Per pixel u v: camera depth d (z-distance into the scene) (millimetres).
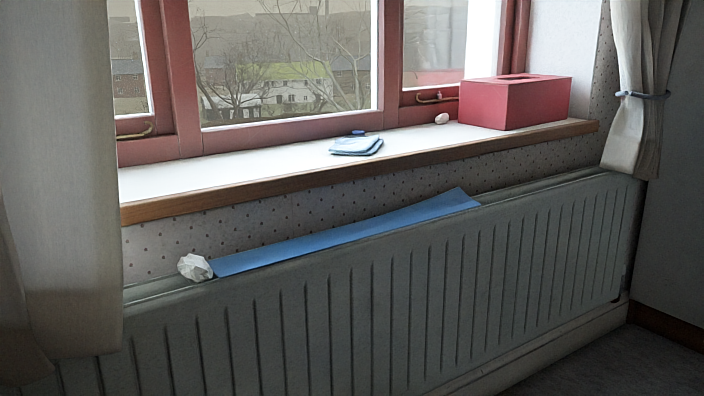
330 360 930
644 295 1648
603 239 1347
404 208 1031
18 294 548
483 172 1181
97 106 600
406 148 1067
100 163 617
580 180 1229
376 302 951
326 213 968
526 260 1180
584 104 1351
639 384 1441
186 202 791
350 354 955
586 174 1328
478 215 1049
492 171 1198
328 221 975
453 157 1085
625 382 1450
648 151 1275
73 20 573
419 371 1069
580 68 1342
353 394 982
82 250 638
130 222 752
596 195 1278
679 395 1396
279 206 908
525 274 1192
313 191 940
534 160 1274
